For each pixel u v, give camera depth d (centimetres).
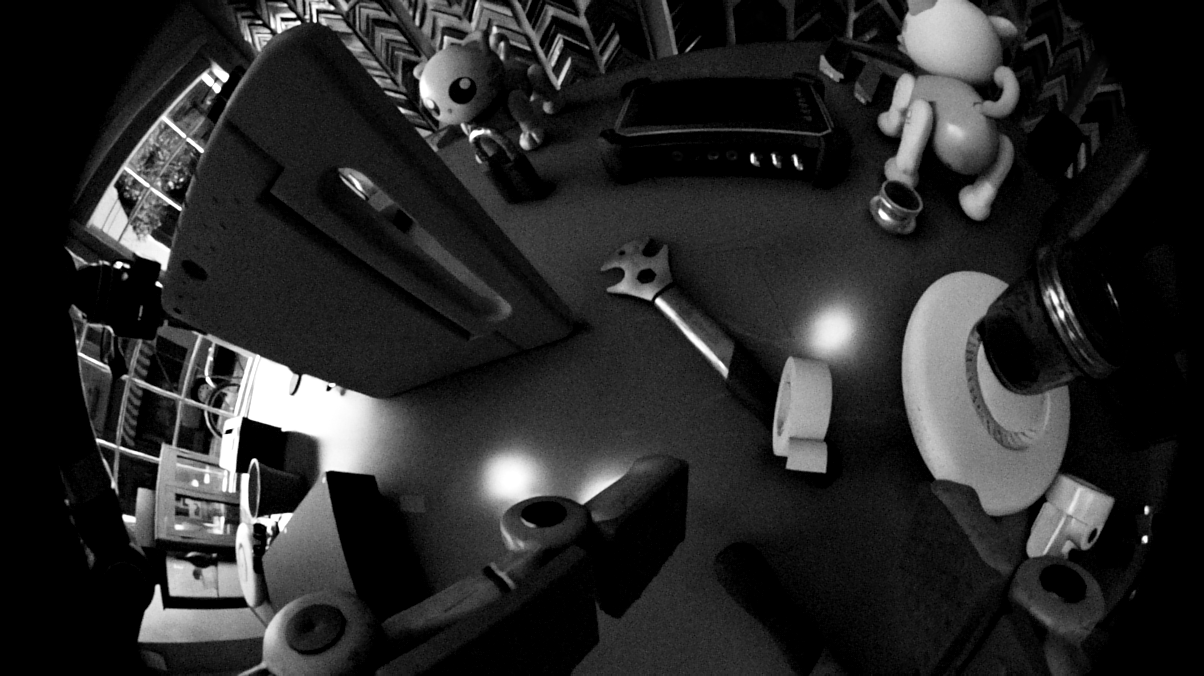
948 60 11.5
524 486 23.6
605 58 107.0
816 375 13.7
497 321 22.4
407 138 9.4
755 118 25.1
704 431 21.5
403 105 126.9
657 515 6.0
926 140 16.7
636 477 6.6
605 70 112.4
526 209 35.6
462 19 85.3
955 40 9.4
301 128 6.5
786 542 17.2
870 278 21.4
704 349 21.9
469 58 25.1
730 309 24.1
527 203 36.1
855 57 32.7
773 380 21.3
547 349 27.4
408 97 123.6
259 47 53.6
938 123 15.0
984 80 10.3
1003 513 9.7
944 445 12.8
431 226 13.3
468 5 77.8
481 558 22.2
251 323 14.0
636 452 22.3
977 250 18.4
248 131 5.1
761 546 17.6
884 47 33.5
